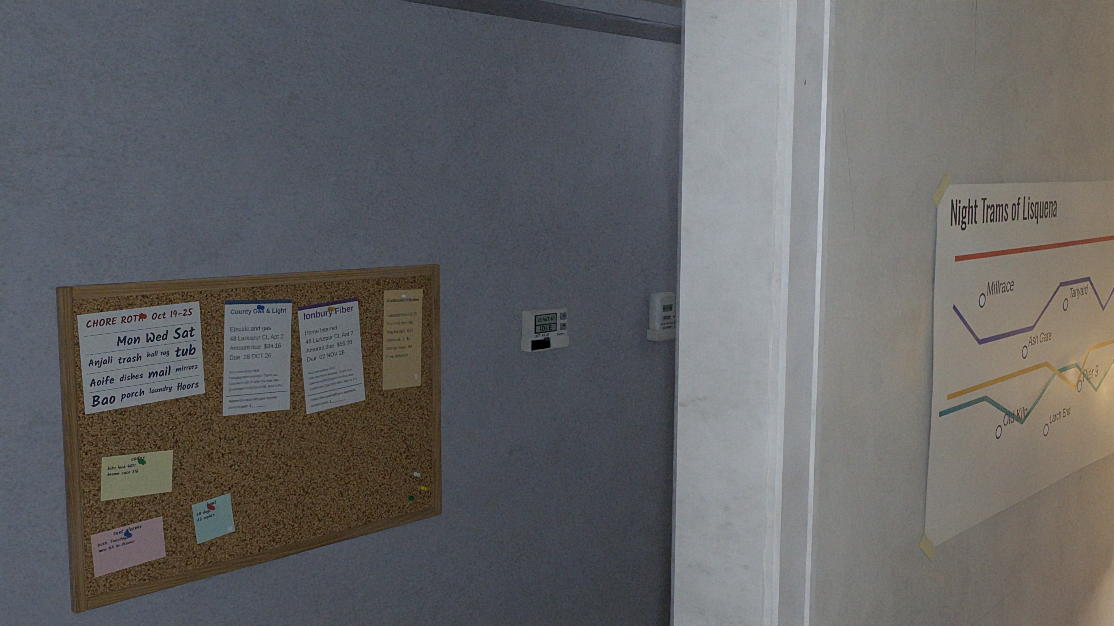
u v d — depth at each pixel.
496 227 2.443
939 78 1.317
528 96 2.479
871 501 1.285
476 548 2.484
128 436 1.857
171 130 1.880
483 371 2.452
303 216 2.083
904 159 1.271
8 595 1.751
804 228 1.105
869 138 1.209
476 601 2.498
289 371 2.073
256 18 1.977
